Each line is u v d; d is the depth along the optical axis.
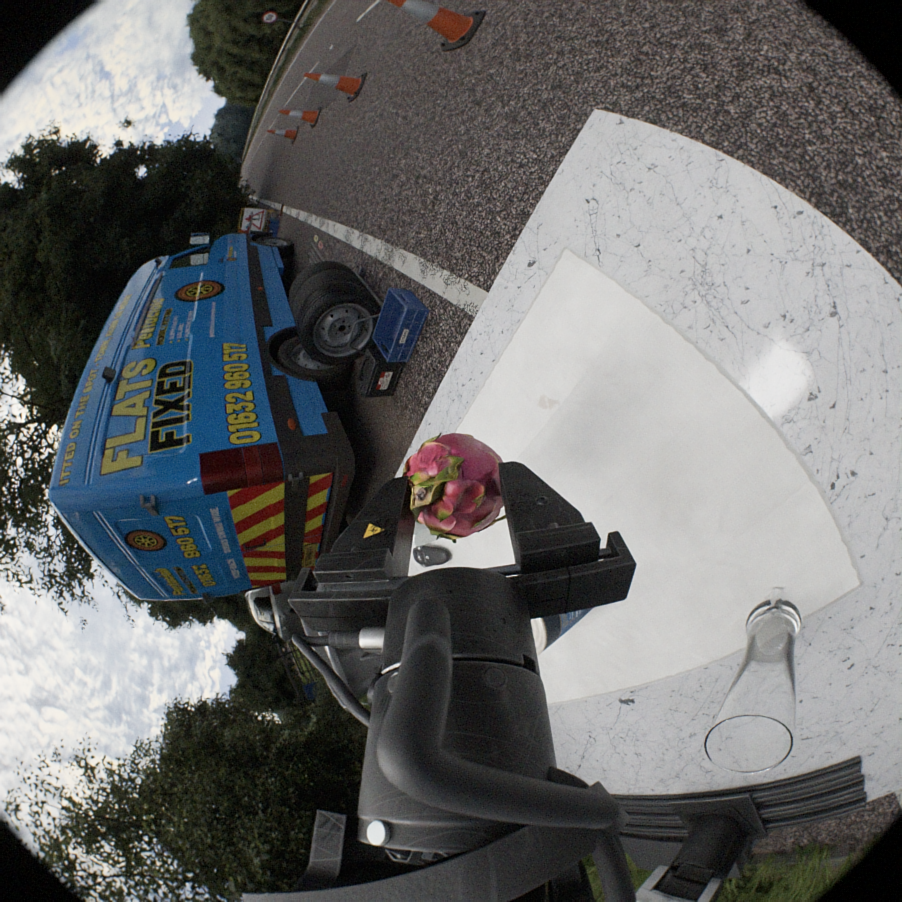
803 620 0.168
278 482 1.924
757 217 0.159
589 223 0.297
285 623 5.521
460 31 1.056
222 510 1.813
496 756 0.058
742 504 0.226
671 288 0.249
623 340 0.302
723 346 0.223
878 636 0.094
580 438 0.364
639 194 0.241
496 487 0.210
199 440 1.691
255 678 19.875
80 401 1.416
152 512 1.449
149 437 1.552
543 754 0.063
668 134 0.187
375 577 0.135
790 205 0.128
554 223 0.331
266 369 2.311
